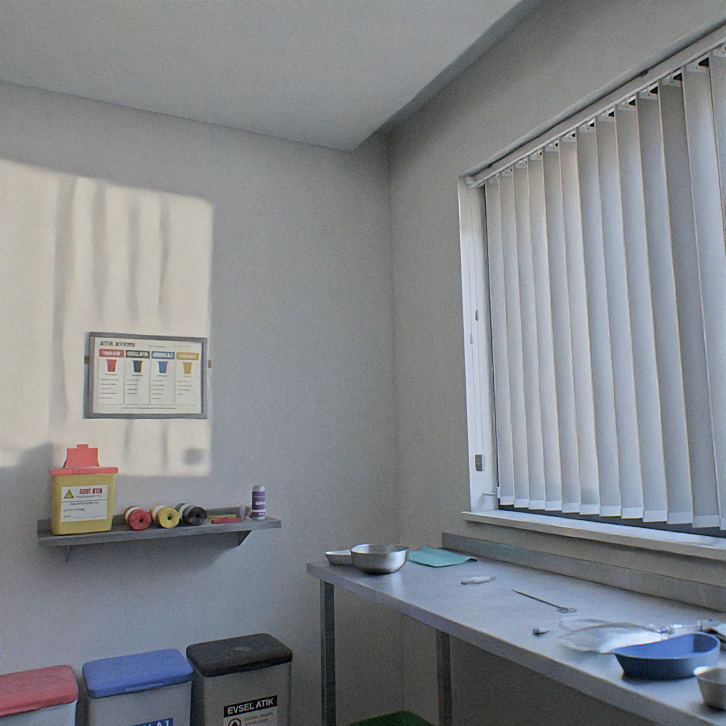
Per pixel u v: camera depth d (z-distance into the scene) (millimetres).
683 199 1912
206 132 2893
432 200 2956
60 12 2141
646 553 1885
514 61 2486
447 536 2679
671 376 1921
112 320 2617
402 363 3136
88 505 2316
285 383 2925
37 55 2372
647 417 1976
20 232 2501
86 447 2443
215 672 2305
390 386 3173
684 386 1839
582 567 2037
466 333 2711
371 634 2975
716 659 1237
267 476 2837
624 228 2043
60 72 2482
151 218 2737
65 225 2578
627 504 2014
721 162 1767
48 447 2459
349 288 3132
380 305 3201
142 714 2186
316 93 2670
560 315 2310
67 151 2614
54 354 2505
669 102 1944
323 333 3041
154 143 2780
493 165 2654
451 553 2455
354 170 3223
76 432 2509
